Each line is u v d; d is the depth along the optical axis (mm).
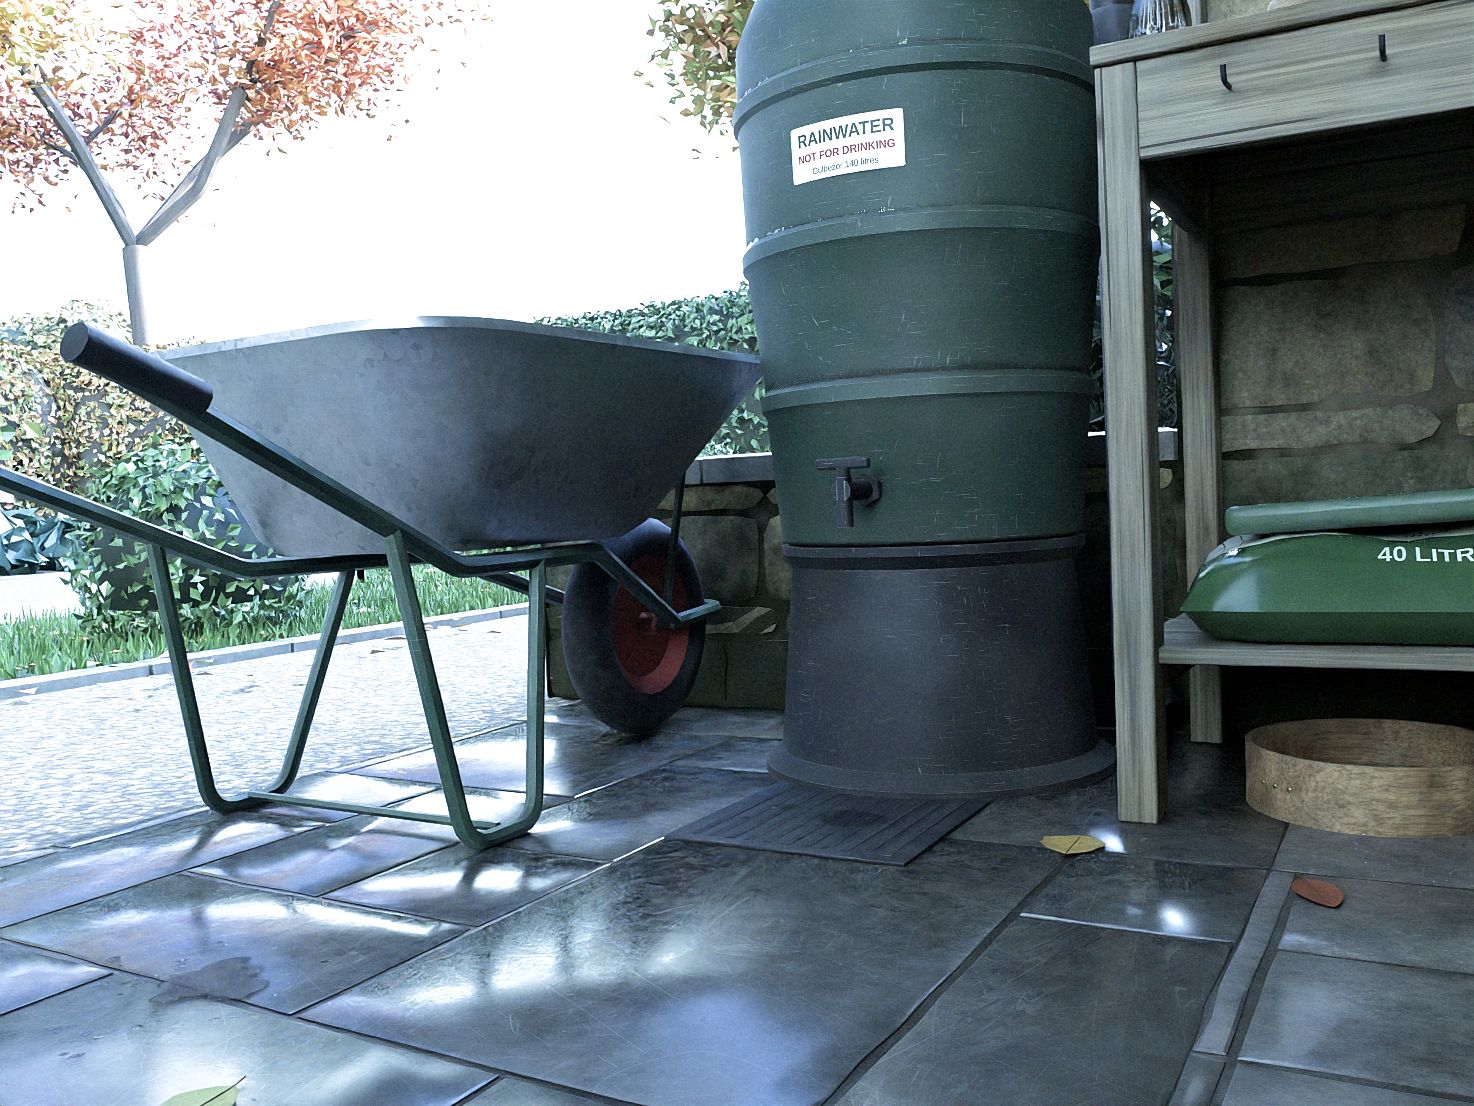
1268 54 1297
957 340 1541
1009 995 955
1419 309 1721
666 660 2162
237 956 1111
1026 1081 815
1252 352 1827
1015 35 1521
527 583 2010
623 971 1041
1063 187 1572
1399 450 1746
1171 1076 811
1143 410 1383
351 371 1382
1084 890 1193
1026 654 1599
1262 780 1426
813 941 1091
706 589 2326
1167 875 1225
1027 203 1540
